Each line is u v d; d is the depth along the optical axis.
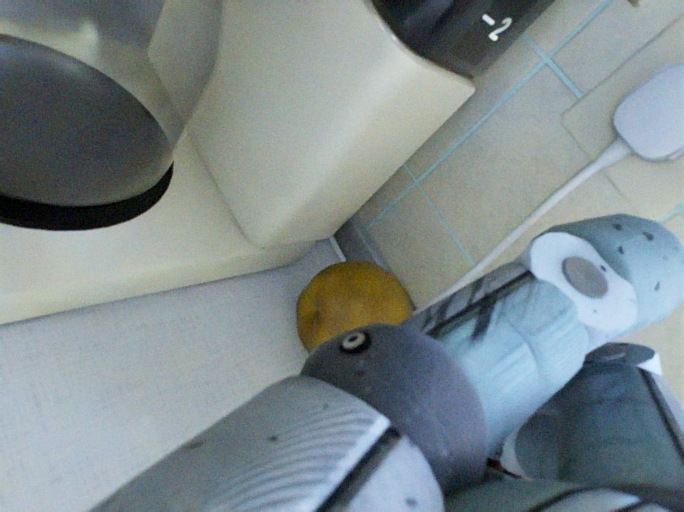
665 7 0.210
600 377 0.065
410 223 0.320
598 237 0.064
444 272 0.308
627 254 0.062
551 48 0.244
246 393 0.233
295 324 0.282
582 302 0.056
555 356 0.050
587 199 0.243
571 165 0.246
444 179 0.297
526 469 0.099
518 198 0.267
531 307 0.052
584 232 0.066
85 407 0.183
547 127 0.251
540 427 0.098
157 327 0.223
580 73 0.236
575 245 0.063
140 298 0.227
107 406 0.189
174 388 0.211
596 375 0.066
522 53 0.254
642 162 0.223
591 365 0.071
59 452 0.169
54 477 0.164
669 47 0.210
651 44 0.214
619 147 0.213
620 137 0.211
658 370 0.071
